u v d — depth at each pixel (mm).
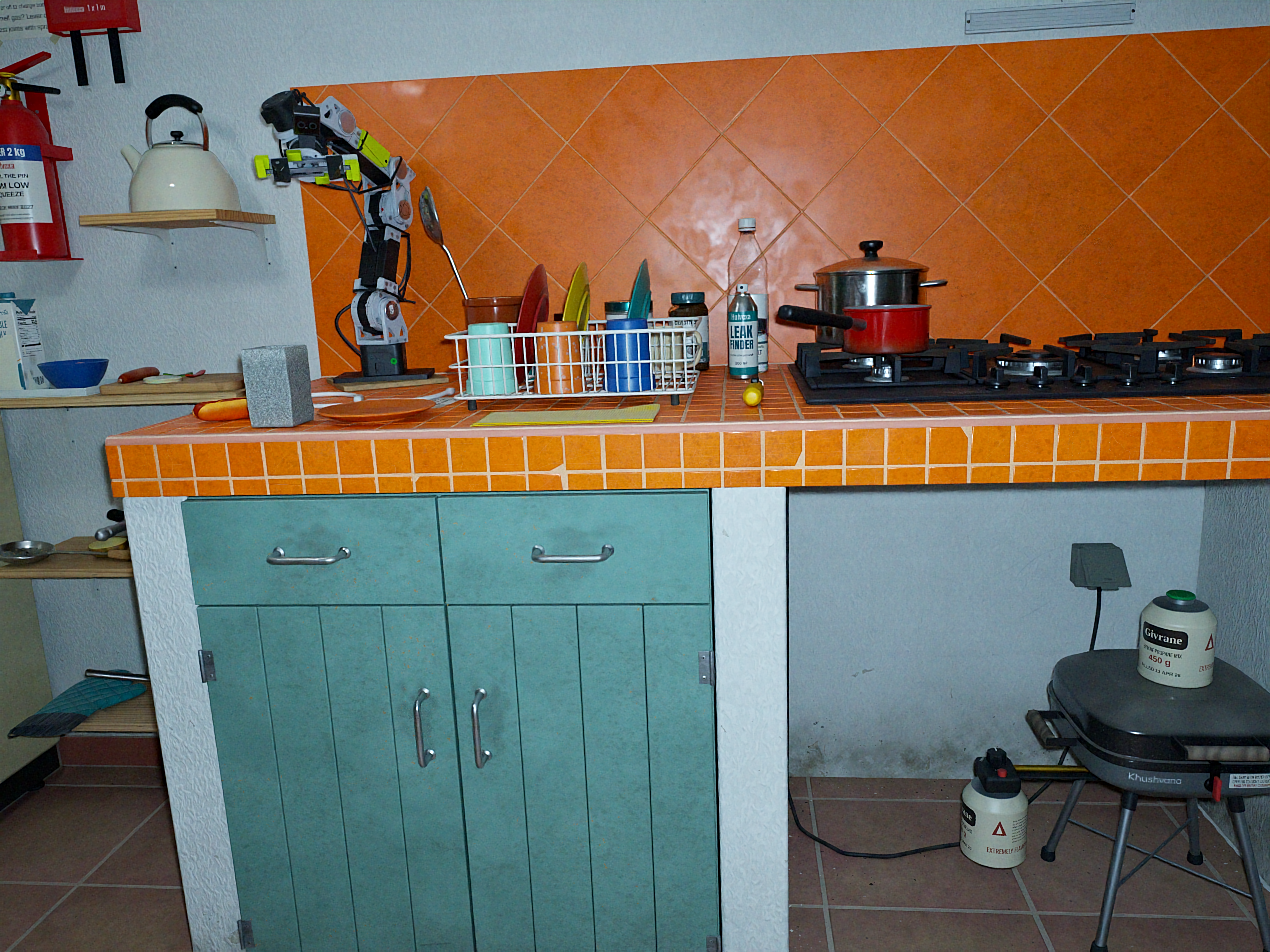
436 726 1393
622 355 1441
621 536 1302
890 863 1844
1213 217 1824
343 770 1424
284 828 1456
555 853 1418
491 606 1344
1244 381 1381
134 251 2058
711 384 1671
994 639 2054
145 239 2050
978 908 1707
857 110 1846
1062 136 1819
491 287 1989
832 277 1679
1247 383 1360
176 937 1717
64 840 2034
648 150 1900
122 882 1882
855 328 1495
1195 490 1945
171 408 2127
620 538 1303
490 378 1477
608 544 1305
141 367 2114
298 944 1498
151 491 1364
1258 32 1750
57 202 1991
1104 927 1572
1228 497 1846
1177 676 1548
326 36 1923
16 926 1764
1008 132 1827
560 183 1930
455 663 1368
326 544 1348
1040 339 1903
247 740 1429
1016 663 2061
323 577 1359
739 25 1843
